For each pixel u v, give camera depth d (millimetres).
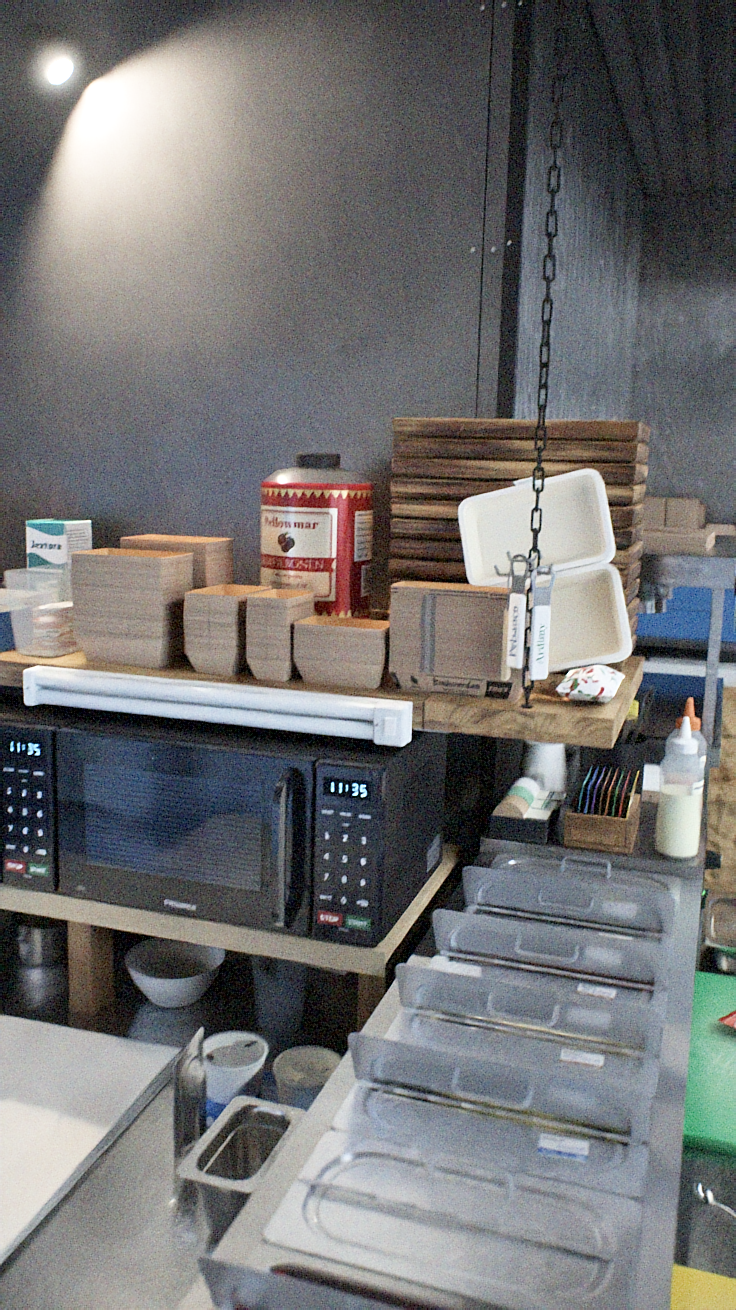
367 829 1570
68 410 2371
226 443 2263
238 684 1713
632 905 1609
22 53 2276
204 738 1688
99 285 2301
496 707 1586
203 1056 1588
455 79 2005
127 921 1766
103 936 1841
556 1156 1101
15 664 1843
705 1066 1692
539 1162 1091
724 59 2839
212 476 2285
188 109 2178
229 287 2208
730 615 3914
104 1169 1439
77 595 1821
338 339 2152
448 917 1498
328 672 1704
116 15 2196
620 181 3437
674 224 4198
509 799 1974
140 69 2198
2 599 2101
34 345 2373
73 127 2264
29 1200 1352
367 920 1591
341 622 1775
